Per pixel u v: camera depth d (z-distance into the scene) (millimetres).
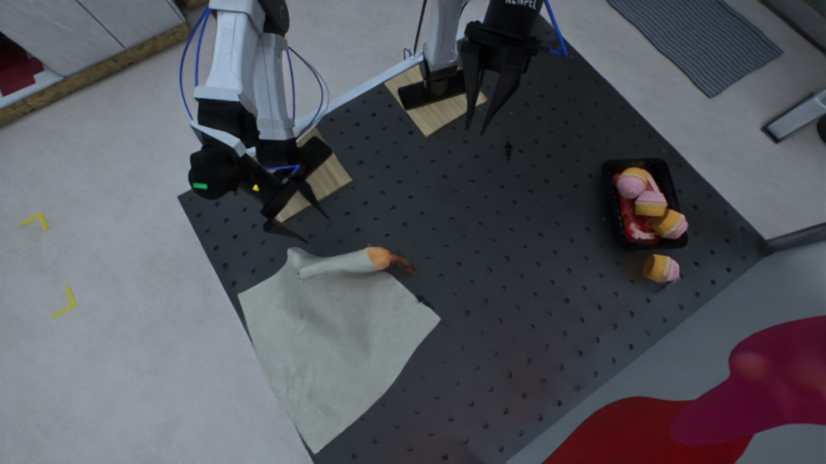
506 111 935
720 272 807
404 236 841
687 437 446
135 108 2027
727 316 669
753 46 2084
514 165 890
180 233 1809
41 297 1725
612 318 782
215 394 1590
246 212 864
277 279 807
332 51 2122
